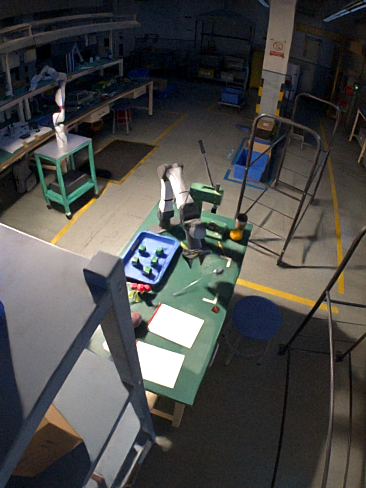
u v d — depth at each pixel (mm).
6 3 2662
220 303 1305
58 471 392
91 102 3294
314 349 1919
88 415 492
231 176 3529
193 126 4652
